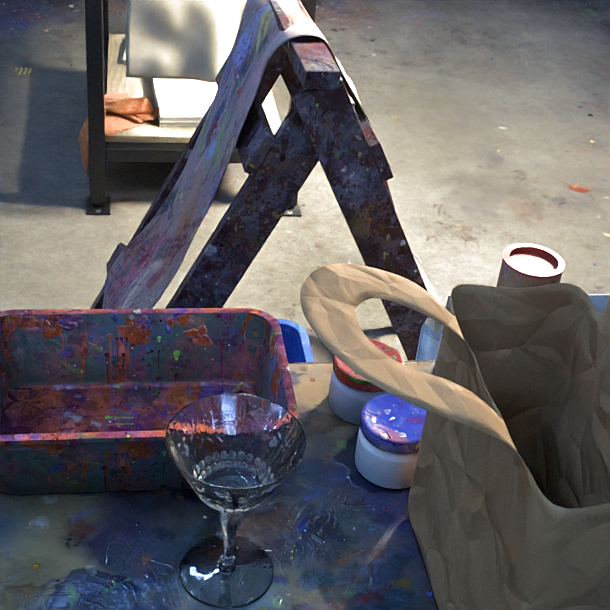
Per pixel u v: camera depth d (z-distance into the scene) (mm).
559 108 3544
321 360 2229
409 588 780
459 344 708
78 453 792
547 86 3705
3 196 2683
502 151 3208
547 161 3179
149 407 920
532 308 750
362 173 1631
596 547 578
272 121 2765
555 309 757
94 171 2607
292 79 1948
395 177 2989
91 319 908
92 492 831
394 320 1811
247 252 1698
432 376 581
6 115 3083
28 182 2757
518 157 3183
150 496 833
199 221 1798
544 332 768
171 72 2387
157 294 1819
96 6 2375
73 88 3293
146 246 1955
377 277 653
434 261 2619
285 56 1894
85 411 907
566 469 770
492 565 652
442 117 3383
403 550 811
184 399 933
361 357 565
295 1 1734
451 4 4392
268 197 1648
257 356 942
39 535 788
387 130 3256
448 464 740
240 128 1678
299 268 2530
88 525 801
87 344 918
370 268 659
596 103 3614
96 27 2402
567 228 2832
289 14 1671
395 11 4243
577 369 755
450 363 728
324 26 4008
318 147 1589
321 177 2944
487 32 4134
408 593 776
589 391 731
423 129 3289
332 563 793
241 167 2948
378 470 858
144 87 2871
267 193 1643
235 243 1684
